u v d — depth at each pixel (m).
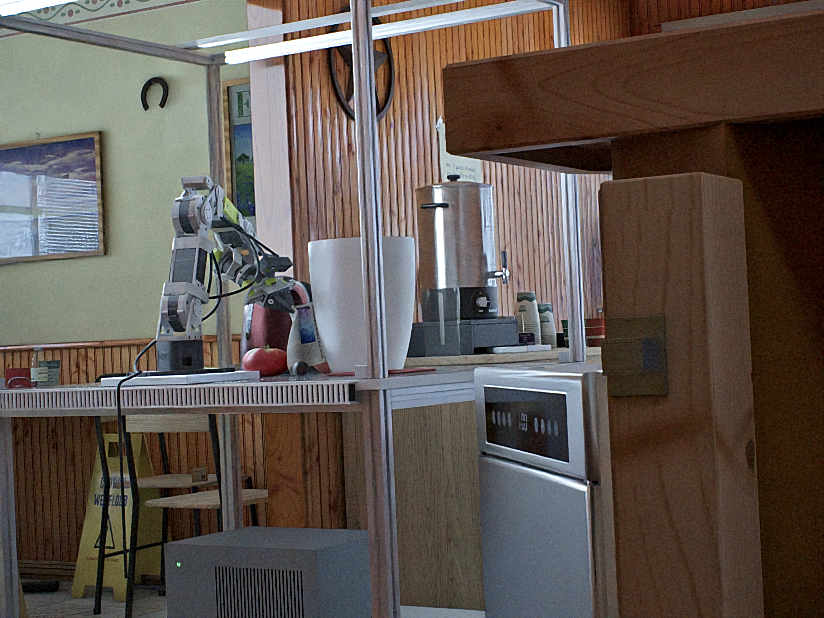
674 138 0.872
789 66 0.815
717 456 0.770
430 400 3.179
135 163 6.132
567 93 0.879
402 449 4.345
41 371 5.948
